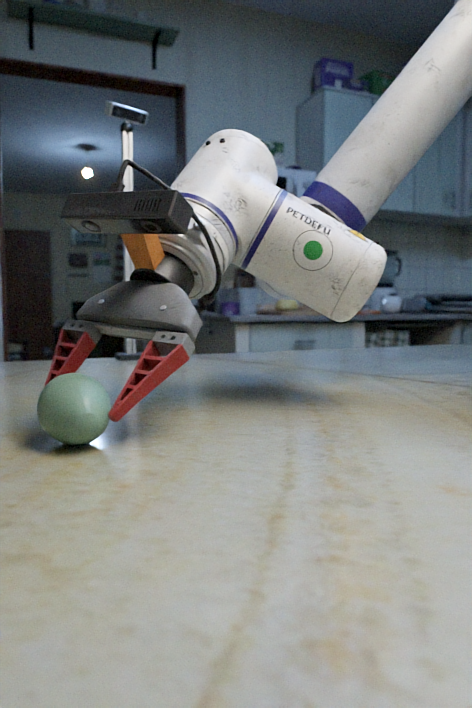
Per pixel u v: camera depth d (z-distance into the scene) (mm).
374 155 679
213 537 259
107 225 460
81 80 2624
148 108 4299
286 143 2973
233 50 2805
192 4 2700
